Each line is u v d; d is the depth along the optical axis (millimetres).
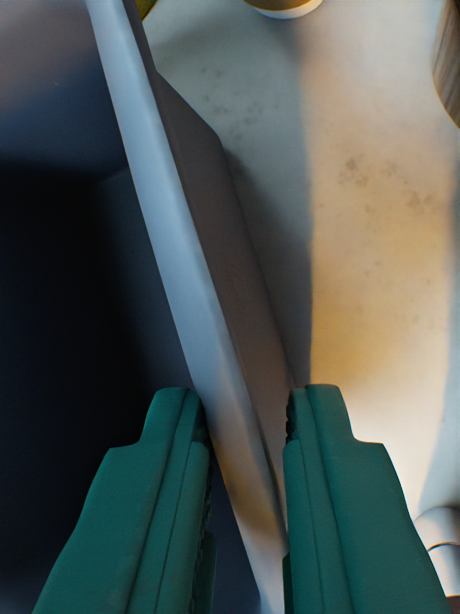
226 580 129
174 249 77
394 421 202
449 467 195
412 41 178
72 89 144
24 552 146
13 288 174
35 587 140
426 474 199
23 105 143
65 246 211
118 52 75
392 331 198
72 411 187
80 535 53
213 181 172
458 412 191
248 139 209
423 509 201
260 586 88
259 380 154
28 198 197
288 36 196
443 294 189
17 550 144
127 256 232
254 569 89
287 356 215
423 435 198
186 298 78
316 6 185
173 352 230
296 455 69
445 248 186
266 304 195
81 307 211
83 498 180
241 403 75
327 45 191
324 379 210
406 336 196
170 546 52
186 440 74
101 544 51
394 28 179
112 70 79
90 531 54
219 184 181
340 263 202
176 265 78
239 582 126
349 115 192
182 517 57
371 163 192
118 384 222
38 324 182
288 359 215
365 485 59
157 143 74
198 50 211
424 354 194
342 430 75
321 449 70
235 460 80
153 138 74
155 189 77
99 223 235
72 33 116
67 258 210
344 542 50
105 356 218
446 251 186
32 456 163
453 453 194
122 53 74
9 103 140
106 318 228
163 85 138
